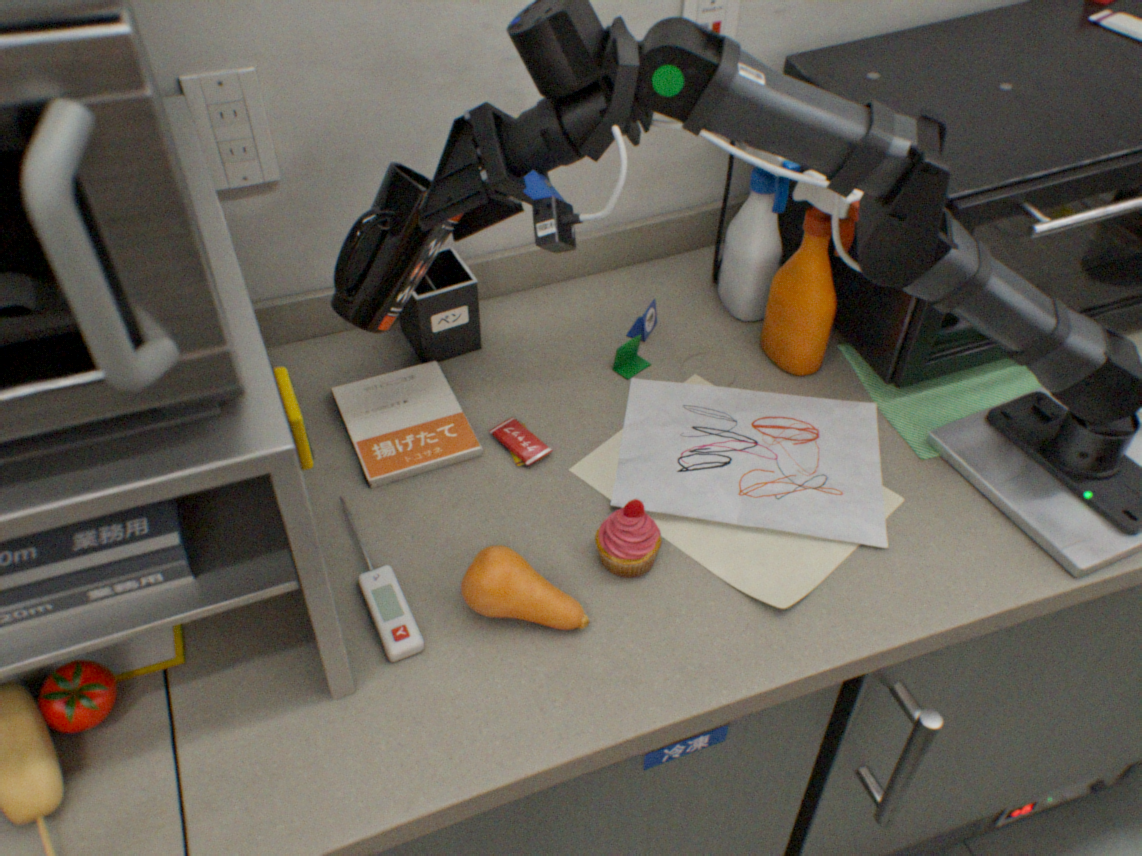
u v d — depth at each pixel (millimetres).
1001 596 1017
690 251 1407
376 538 1060
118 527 810
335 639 873
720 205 1376
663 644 974
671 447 1150
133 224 562
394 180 979
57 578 779
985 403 1200
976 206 1026
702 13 1185
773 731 1085
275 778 883
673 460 1136
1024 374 1234
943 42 1241
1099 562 1027
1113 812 1697
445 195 967
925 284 960
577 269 1356
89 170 536
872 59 1217
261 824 857
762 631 985
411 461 1114
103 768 892
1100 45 1226
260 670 954
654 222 1351
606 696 935
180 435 711
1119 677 1332
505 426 1158
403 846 951
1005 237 1363
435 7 1076
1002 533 1071
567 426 1174
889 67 1203
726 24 1206
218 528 869
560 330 1292
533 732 911
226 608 822
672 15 1180
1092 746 1485
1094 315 1231
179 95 1028
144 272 583
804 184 1112
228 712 926
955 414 1187
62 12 490
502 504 1092
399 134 1153
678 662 960
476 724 916
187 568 820
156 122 531
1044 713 1331
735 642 976
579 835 1081
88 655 962
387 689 940
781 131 886
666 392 1212
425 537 1061
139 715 925
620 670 954
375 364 1245
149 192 554
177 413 698
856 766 1234
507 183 927
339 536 1062
